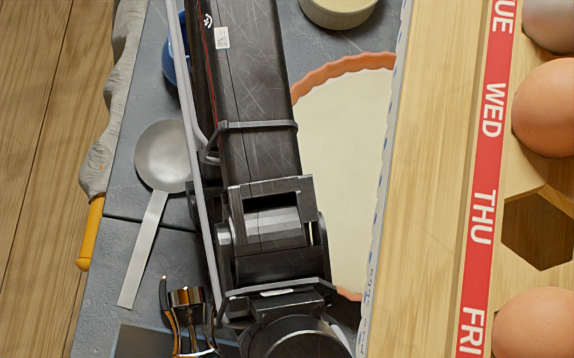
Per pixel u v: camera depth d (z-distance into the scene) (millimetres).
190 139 608
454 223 453
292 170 597
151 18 1024
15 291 1790
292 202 602
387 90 962
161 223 954
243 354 605
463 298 395
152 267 940
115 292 931
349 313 929
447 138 466
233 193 589
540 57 430
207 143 632
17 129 1890
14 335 1764
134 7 1126
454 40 482
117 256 942
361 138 946
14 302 1783
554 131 393
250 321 638
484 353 388
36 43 1948
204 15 601
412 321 438
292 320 567
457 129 468
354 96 960
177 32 612
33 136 1886
